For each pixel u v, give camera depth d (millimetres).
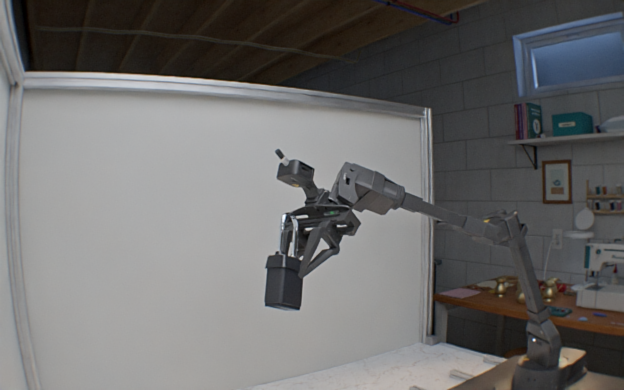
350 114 1249
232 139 1056
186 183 994
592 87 2105
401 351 1327
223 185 1044
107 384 871
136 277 925
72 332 834
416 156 1391
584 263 1781
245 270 1074
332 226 695
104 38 3269
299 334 1157
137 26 2826
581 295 1747
